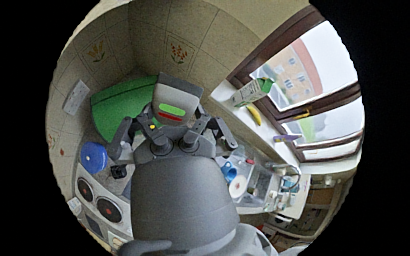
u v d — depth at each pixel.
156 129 0.084
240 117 0.482
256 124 0.533
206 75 0.346
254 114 0.504
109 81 0.321
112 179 0.286
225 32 0.178
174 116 0.133
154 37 0.251
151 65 0.412
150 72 0.472
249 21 0.131
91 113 0.197
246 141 0.692
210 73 0.329
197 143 0.089
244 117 0.496
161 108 0.122
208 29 0.186
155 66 0.409
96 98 0.212
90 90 0.220
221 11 0.129
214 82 0.360
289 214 0.562
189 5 0.129
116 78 0.361
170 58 0.332
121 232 0.171
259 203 0.637
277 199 0.745
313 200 0.863
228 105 0.464
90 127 0.278
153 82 0.330
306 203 1.012
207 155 0.081
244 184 0.588
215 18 0.151
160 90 0.111
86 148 0.211
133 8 0.119
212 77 0.342
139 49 0.326
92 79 0.204
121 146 0.066
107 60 0.232
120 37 0.210
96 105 0.212
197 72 0.350
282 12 0.067
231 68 0.272
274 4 0.060
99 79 0.247
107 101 0.238
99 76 0.238
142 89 0.309
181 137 0.091
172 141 0.084
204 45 0.237
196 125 0.101
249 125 0.501
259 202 0.662
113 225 0.166
